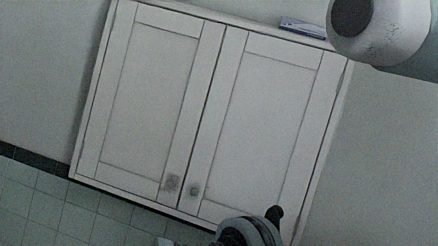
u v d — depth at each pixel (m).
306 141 1.086
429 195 1.171
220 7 1.289
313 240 1.250
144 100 1.192
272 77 1.106
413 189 1.180
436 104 1.158
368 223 1.212
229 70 1.126
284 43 1.090
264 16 1.259
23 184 1.471
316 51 1.072
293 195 1.099
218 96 1.136
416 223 1.182
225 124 1.140
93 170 1.231
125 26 1.191
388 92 1.186
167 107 1.177
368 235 1.213
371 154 1.203
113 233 1.395
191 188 1.163
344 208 1.226
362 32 0.380
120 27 1.194
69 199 1.429
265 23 1.240
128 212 1.380
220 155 1.146
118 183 1.214
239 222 0.821
